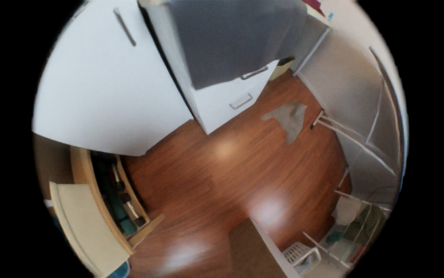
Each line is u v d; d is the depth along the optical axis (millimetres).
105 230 150
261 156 734
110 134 303
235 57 164
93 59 85
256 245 335
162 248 515
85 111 147
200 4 60
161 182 676
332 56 429
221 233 592
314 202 629
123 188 490
